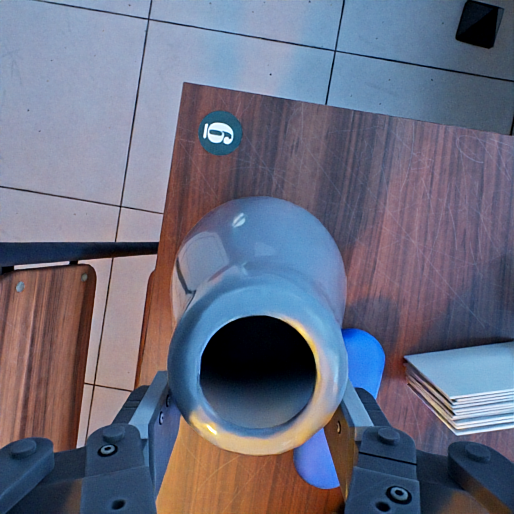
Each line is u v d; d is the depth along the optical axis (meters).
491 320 0.424
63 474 0.093
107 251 0.519
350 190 0.417
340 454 0.117
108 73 1.144
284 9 1.133
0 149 1.156
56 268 0.434
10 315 0.378
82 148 1.156
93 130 1.153
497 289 0.422
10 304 0.376
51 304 0.434
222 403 0.143
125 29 1.137
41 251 0.399
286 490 0.435
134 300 1.180
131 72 1.143
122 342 1.187
